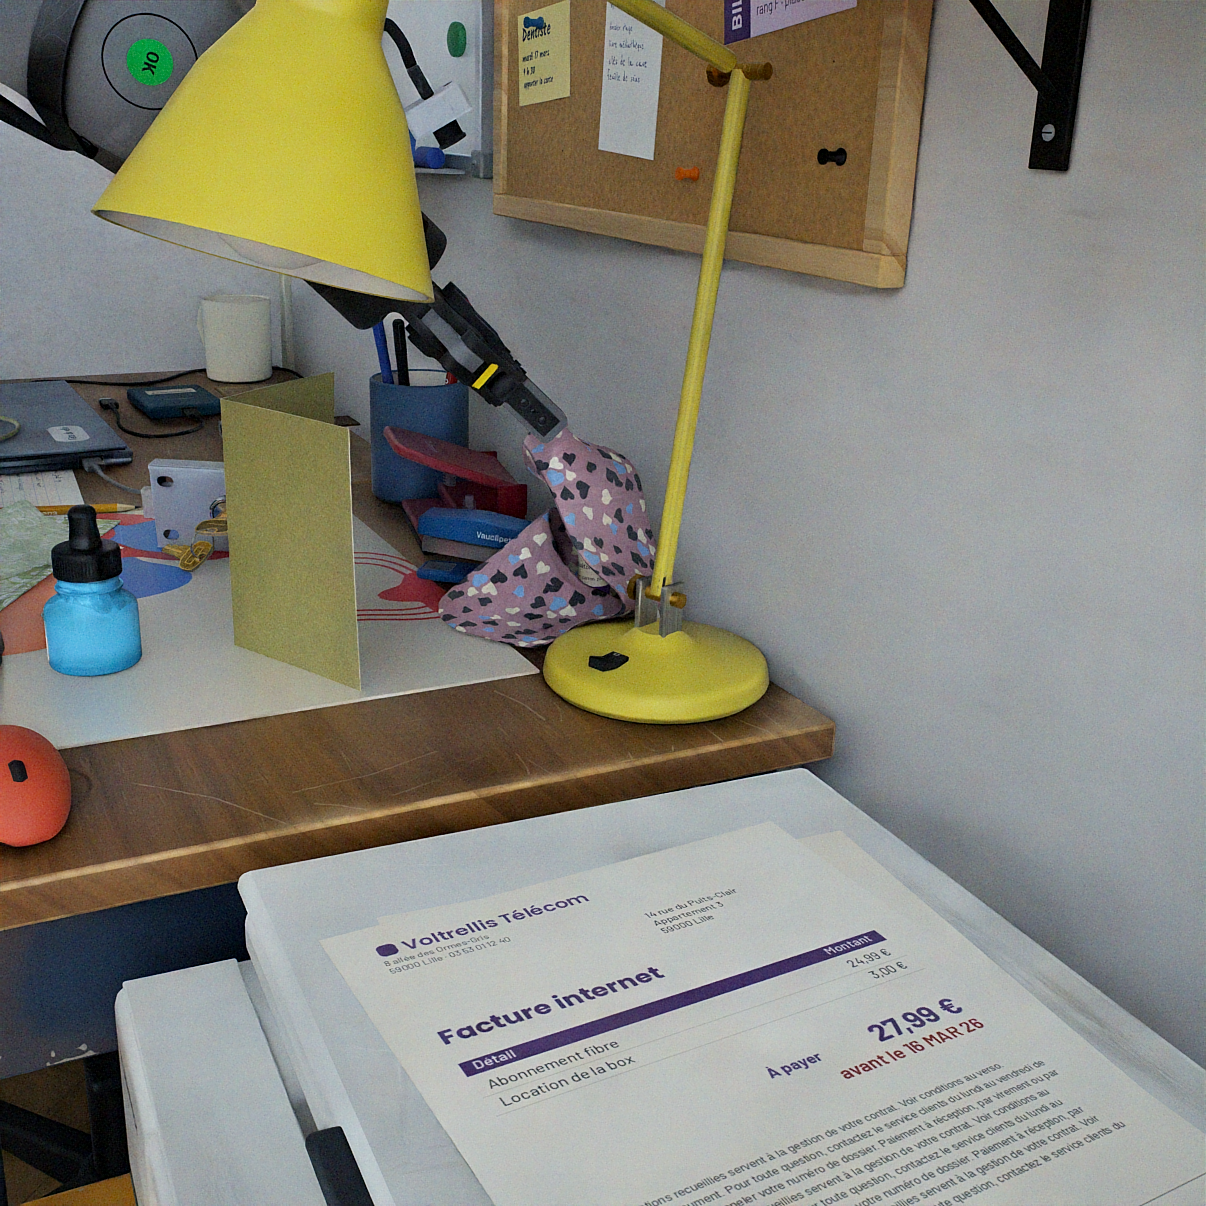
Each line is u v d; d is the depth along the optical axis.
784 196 0.745
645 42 0.853
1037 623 0.633
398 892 0.563
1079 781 0.622
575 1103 0.443
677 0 0.816
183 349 1.682
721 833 0.616
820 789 0.659
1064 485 0.608
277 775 0.671
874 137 0.666
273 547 0.777
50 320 1.606
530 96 1.006
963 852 0.699
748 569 0.847
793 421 0.785
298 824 0.626
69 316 1.614
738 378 0.831
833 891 0.568
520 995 0.496
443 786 0.664
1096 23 0.562
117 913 0.635
